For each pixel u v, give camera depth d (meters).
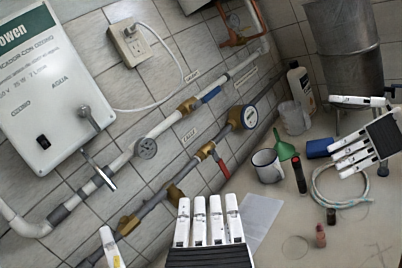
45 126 0.302
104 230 0.213
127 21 0.447
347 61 0.438
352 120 0.630
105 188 0.467
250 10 0.662
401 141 0.280
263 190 0.594
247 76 0.764
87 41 0.421
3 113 0.255
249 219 0.529
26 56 0.271
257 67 0.805
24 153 0.280
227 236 0.515
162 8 0.534
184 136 0.601
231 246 0.171
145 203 0.494
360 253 0.306
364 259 0.292
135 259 0.517
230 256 0.157
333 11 0.388
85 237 0.434
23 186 0.349
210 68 0.653
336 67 0.472
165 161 0.569
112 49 0.460
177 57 0.575
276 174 0.583
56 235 0.390
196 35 0.612
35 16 0.270
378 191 0.385
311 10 0.435
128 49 0.456
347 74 0.458
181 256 0.166
